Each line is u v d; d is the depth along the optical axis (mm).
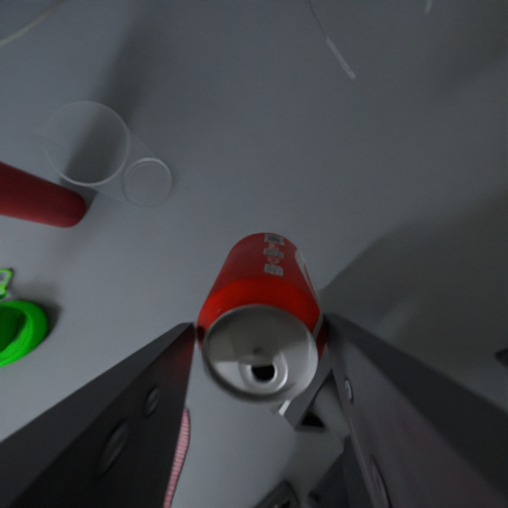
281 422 434
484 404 60
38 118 559
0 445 63
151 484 87
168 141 517
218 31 522
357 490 203
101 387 74
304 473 423
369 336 96
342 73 477
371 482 91
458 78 449
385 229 439
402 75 461
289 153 478
